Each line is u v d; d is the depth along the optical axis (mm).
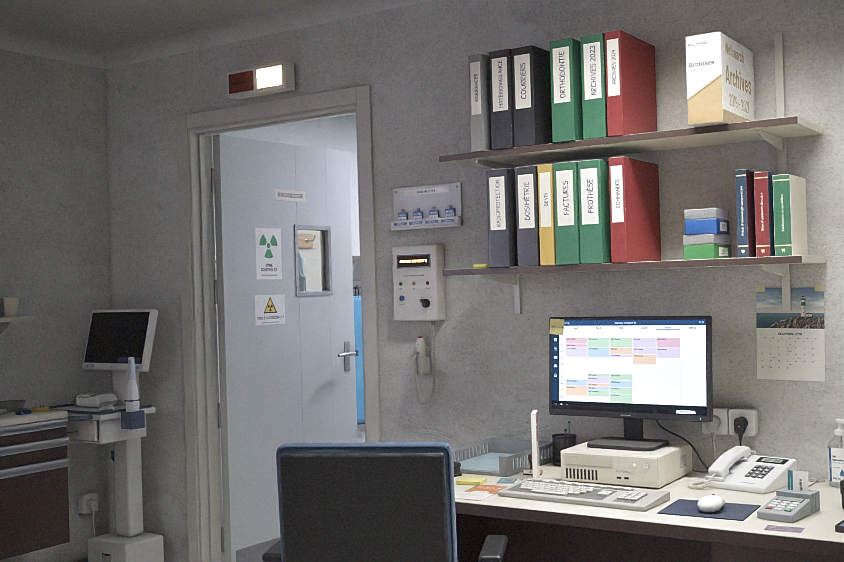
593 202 3189
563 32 3570
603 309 3499
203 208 4599
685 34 3333
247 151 4776
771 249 2983
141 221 4748
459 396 3817
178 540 4638
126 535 4533
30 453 4070
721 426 3242
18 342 4450
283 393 4925
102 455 4798
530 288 3651
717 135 3054
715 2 3278
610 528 2682
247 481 4720
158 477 4705
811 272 3126
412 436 3934
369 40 4025
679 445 3214
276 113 4273
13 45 4465
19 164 4478
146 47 4685
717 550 2571
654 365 3186
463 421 3809
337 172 5287
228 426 4635
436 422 3874
